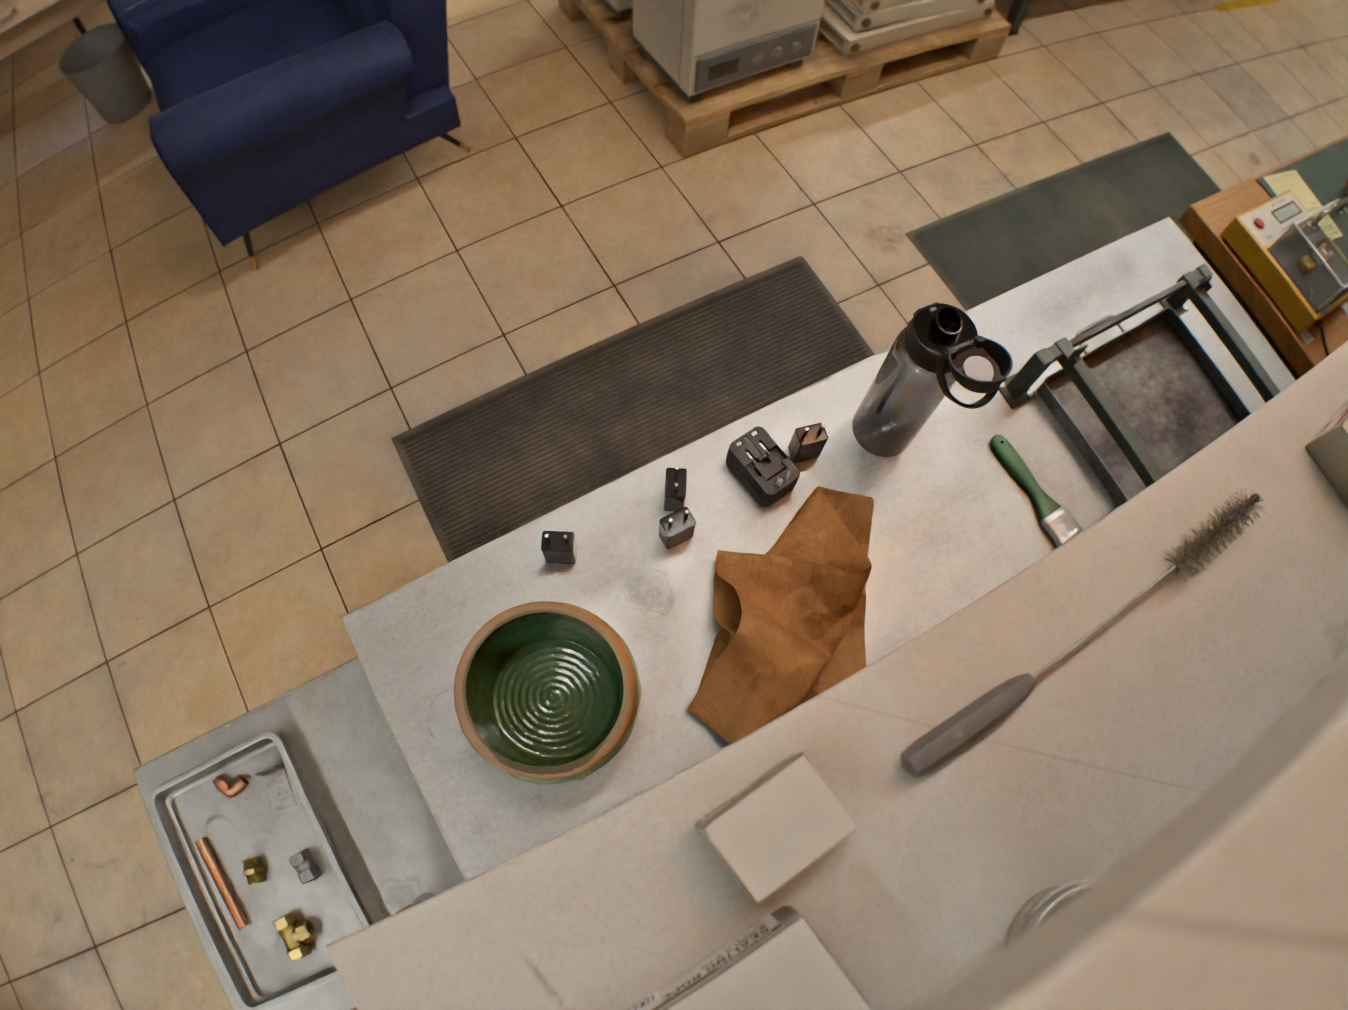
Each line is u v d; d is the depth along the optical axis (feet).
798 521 2.930
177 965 4.869
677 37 6.105
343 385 6.308
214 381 6.327
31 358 6.431
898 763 1.328
